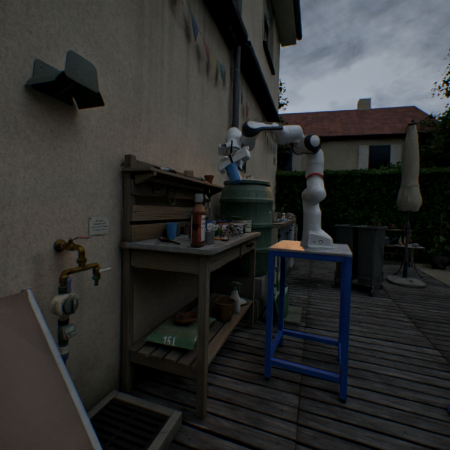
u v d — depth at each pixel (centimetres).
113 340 136.2
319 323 234.7
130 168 132.7
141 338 149.5
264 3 461.0
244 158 132.1
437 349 195.8
